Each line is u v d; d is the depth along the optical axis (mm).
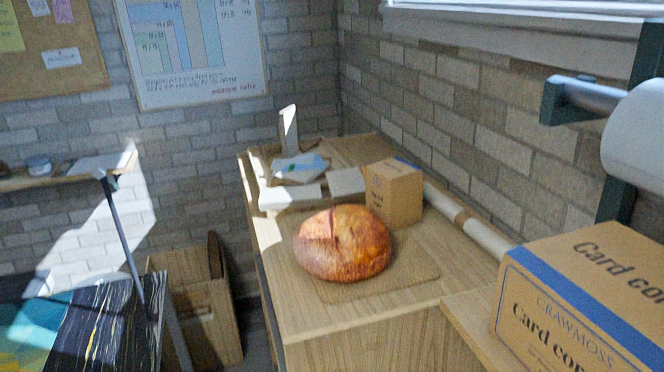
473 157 1148
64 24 1762
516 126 957
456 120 1198
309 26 2073
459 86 1152
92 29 1794
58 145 1974
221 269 2134
